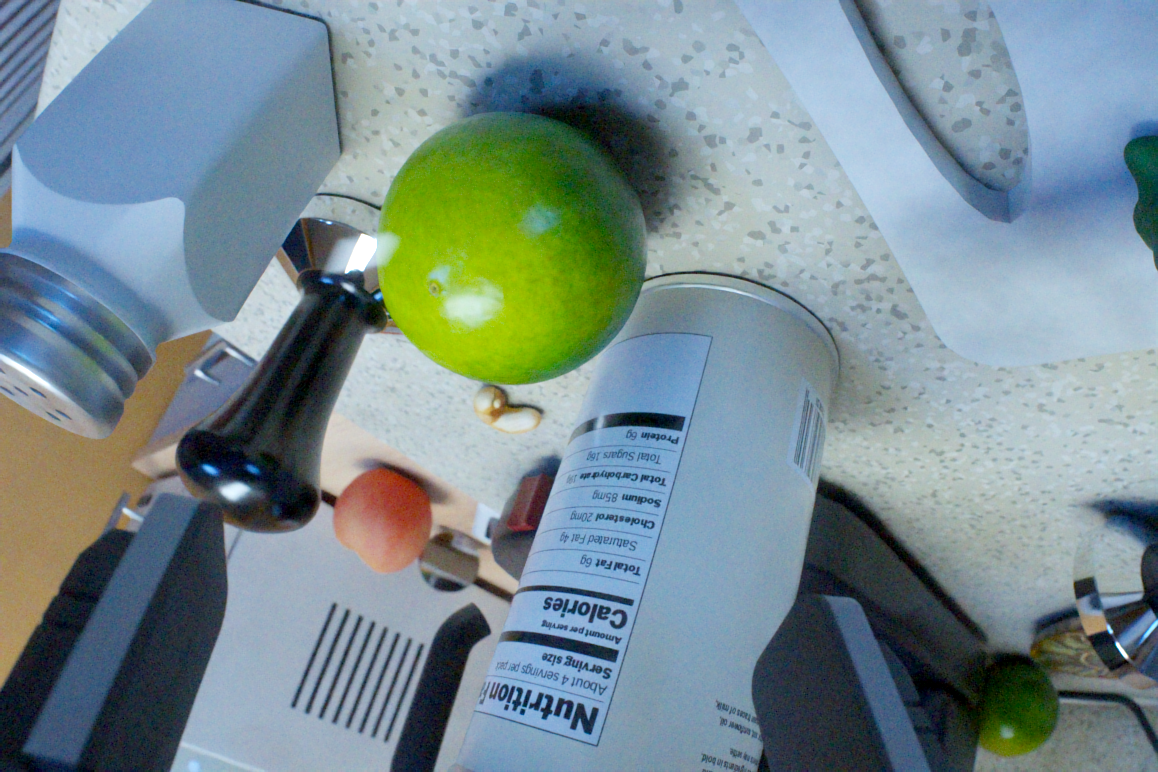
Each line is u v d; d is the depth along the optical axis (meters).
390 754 0.709
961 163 0.129
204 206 0.128
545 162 0.127
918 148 0.121
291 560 0.676
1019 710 0.341
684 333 0.175
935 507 0.250
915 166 0.124
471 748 0.145
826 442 0.236
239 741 0.608
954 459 0.220
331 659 0.686
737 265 0.177
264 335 0.302
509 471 0.348
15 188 0.120
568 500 0.167
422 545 0.566
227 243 0.142
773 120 0.137
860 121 0.120
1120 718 0.383
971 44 0.108
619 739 0.130
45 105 0.201
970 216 0.129
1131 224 0.115
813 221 0.157
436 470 0.381
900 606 0.273
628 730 0.131
